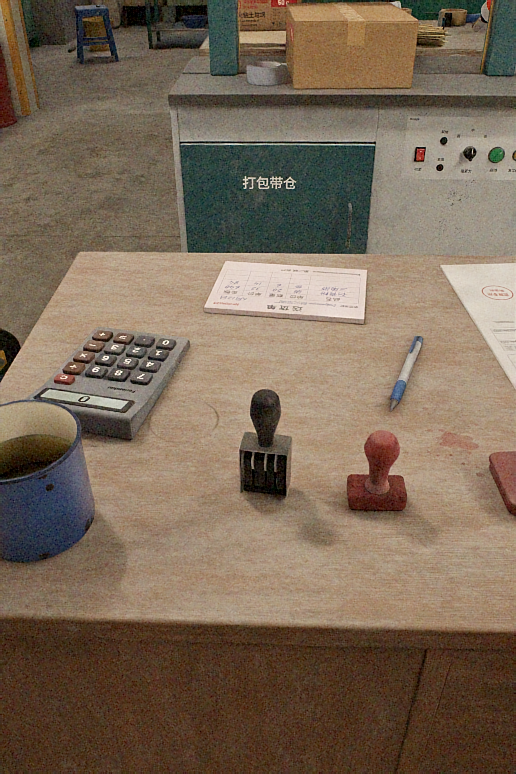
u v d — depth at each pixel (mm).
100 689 531
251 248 2003
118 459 589
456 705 524
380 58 1738
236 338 752
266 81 1812
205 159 1852
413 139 1813
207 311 799
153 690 528
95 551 504
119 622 457
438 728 546
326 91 1760
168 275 882
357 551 502
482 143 1811
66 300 828
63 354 728
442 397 658
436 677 498
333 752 576
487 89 1772
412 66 1750
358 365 705
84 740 582
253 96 1746
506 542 508
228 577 484
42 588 477
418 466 578
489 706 523
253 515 533
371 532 517
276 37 2313
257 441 528
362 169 1851
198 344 742
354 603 465
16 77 4476
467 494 550
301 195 1902
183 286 856
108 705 545
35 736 581
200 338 752
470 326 769
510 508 527
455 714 532
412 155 1838
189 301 823
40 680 527
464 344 737
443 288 846
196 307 811
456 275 868
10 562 496
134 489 558
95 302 823
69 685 529
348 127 1802
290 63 1880
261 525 524
